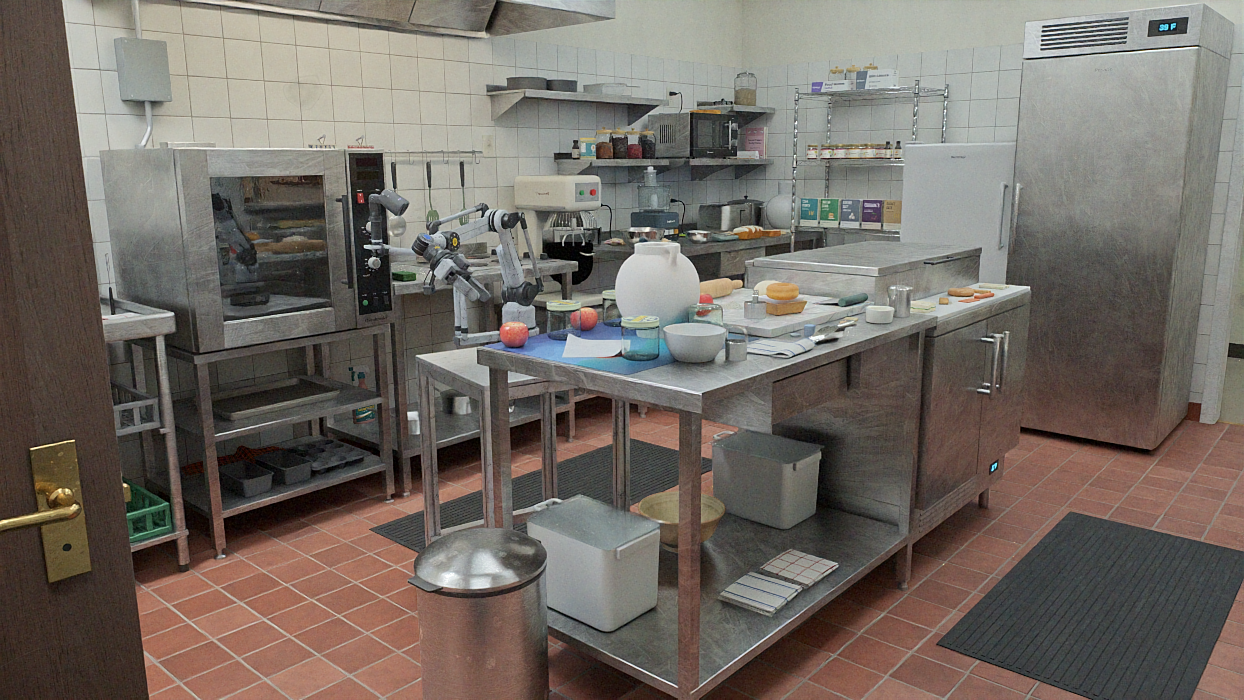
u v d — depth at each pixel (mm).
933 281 3175
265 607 2804
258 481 3275
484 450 2545
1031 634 2604
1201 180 4184
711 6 5875
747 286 3163
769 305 2578
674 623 2292
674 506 2852
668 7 5554
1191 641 2562
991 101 5148
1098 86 4038
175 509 2997
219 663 2491
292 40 3773
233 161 2951
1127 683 2354
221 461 3645
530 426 4707
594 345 2292
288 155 3090
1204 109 4025
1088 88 4066
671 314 2325
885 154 5193
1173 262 3951
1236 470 3973
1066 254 4233
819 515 2983
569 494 3728
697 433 1888
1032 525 3389
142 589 2930
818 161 5551
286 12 3698
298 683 2391
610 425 4713
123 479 3230
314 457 3607
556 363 2101
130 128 3346
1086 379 4259
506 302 2774
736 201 6014
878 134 5628
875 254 3224
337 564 3100
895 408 2856
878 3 5500
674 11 5602
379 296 3433
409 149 4272
